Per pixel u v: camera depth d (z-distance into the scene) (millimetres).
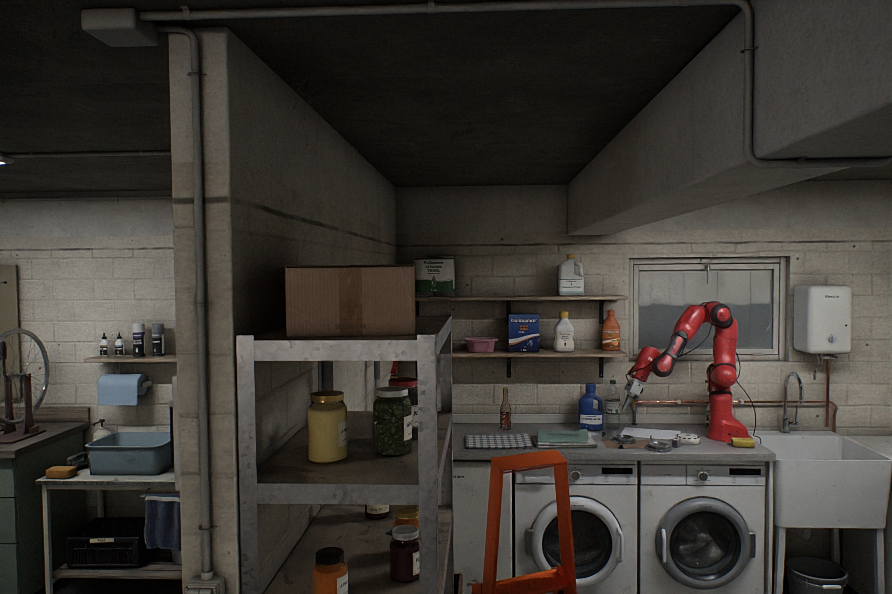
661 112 1790
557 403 3853
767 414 3796
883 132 961
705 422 3799
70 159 2826
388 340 1320
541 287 3830
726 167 1319
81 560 3593
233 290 1330
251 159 1439
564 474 2140
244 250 1393
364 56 1502
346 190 2444
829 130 944
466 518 3289
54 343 3990
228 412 1336
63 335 3985
